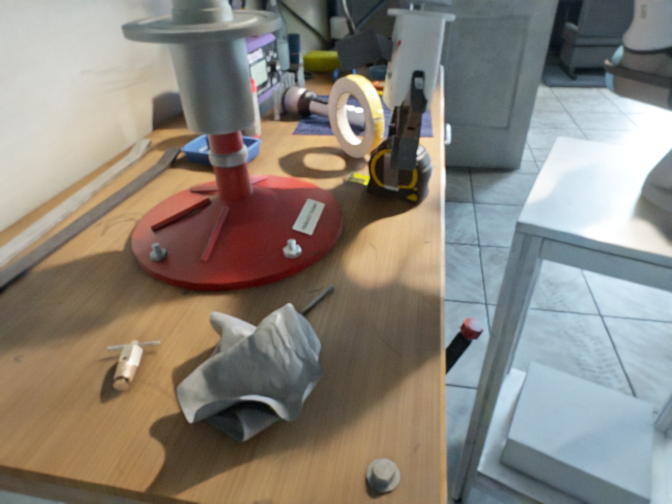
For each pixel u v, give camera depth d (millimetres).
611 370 1389
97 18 685
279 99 865
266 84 884
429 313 403
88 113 683
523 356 1446
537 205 649
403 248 490
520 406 1005
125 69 757
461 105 2451
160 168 675
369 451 296
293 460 292
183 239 478
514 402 1130
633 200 652
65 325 405
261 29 379
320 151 727
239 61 416
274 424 314
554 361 1425
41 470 292
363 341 377
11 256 495
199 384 316
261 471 287
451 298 1690
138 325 402
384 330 387
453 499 1079
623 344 1475
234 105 428
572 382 1055
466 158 2616
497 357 772
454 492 1049
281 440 304
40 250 499
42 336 394
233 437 298
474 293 1710
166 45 868
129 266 477
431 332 384
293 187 576
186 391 313
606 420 970
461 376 1387
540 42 2204
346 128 712
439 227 524
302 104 836
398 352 366
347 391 336
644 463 889
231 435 299
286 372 321
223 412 309
